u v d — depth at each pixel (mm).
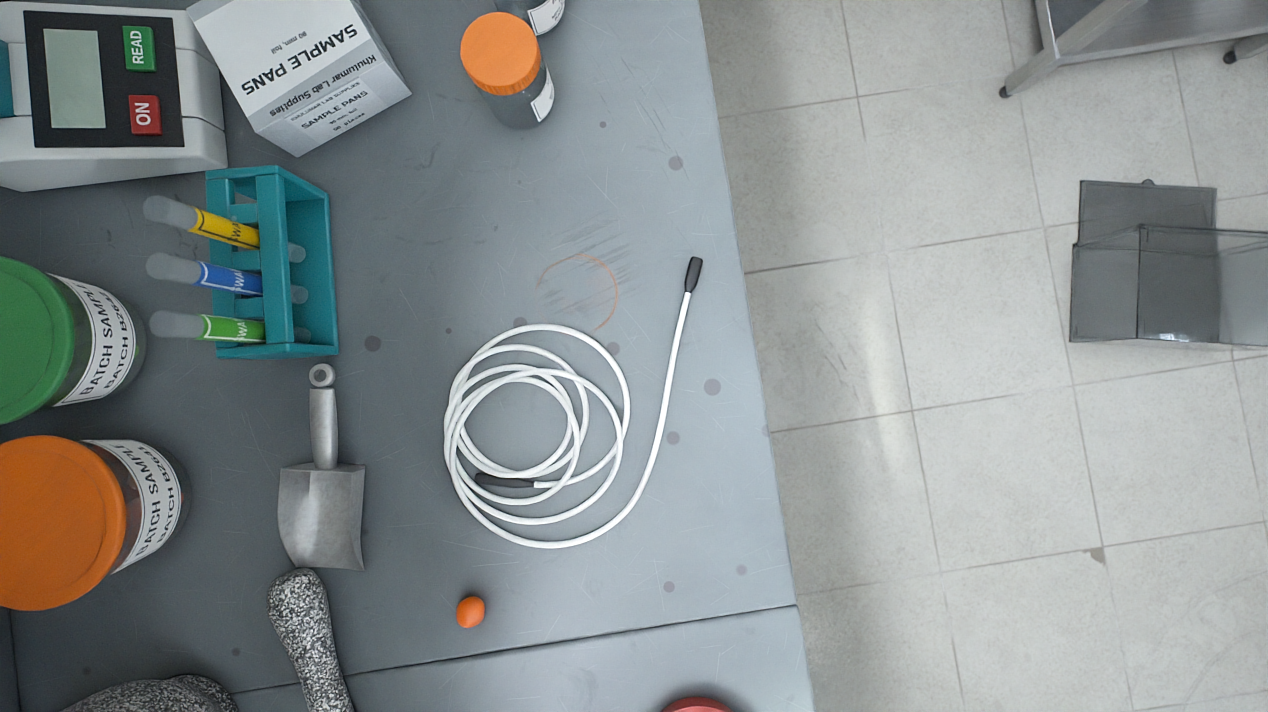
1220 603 1330
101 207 456
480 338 452
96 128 409
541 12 427
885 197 1365
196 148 426
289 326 389
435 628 444
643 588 445
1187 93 1374
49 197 456
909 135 1371
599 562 445
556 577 445
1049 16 1177
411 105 459
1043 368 1350
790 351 1352
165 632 444
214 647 443
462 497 439
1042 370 1350
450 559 446
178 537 446
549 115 458
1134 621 1328
